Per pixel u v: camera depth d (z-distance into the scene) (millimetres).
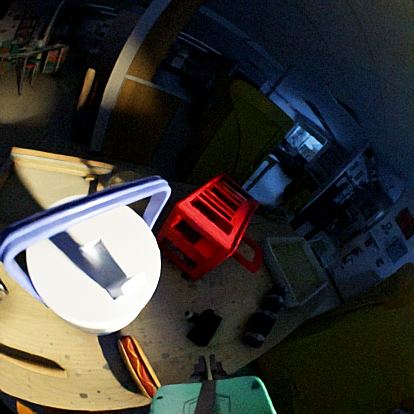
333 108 2720
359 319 497
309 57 1563
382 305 429
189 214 359
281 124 1368
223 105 1537
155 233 489
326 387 443
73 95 1954
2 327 84
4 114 828
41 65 1961
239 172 1731
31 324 147
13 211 236
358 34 512
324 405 367
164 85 1335
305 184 3571
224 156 1590
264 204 1058
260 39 1994
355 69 1006
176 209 364
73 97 1920
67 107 1687
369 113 1549
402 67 398
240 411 63
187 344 319
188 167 1807
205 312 384
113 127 1382
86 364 171
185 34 4403
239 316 446
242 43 2724
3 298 114
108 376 179
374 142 2156
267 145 1518
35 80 1530
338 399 334
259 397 76
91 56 1384
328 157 5641
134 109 1332
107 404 127
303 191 3286
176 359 280
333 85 1809
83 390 123
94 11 2803
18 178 281
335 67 1305
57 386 92
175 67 1294
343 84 1527
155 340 291
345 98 1853
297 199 3323
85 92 1104
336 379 431
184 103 5000
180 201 366
